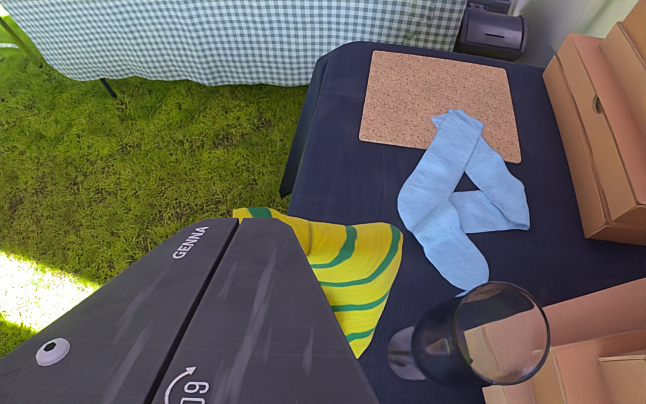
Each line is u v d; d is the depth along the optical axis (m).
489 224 0.403
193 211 1.273
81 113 1.569
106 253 1.192
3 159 1.472
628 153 0.340
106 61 1.310
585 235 0.387
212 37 1.161
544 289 0.361
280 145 1.402
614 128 0.359
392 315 0.359
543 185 0.429
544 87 0.522
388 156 0.462
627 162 0.334
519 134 0.473
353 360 0.051
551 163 0.446
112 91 1.593
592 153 0.396
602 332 0.250
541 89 0.519
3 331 1.057
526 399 0.231
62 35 1.202
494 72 0.535
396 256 0.138
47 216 1.297
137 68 1.338
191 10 1.061
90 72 1.384
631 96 0.374
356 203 0.429
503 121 0.481
